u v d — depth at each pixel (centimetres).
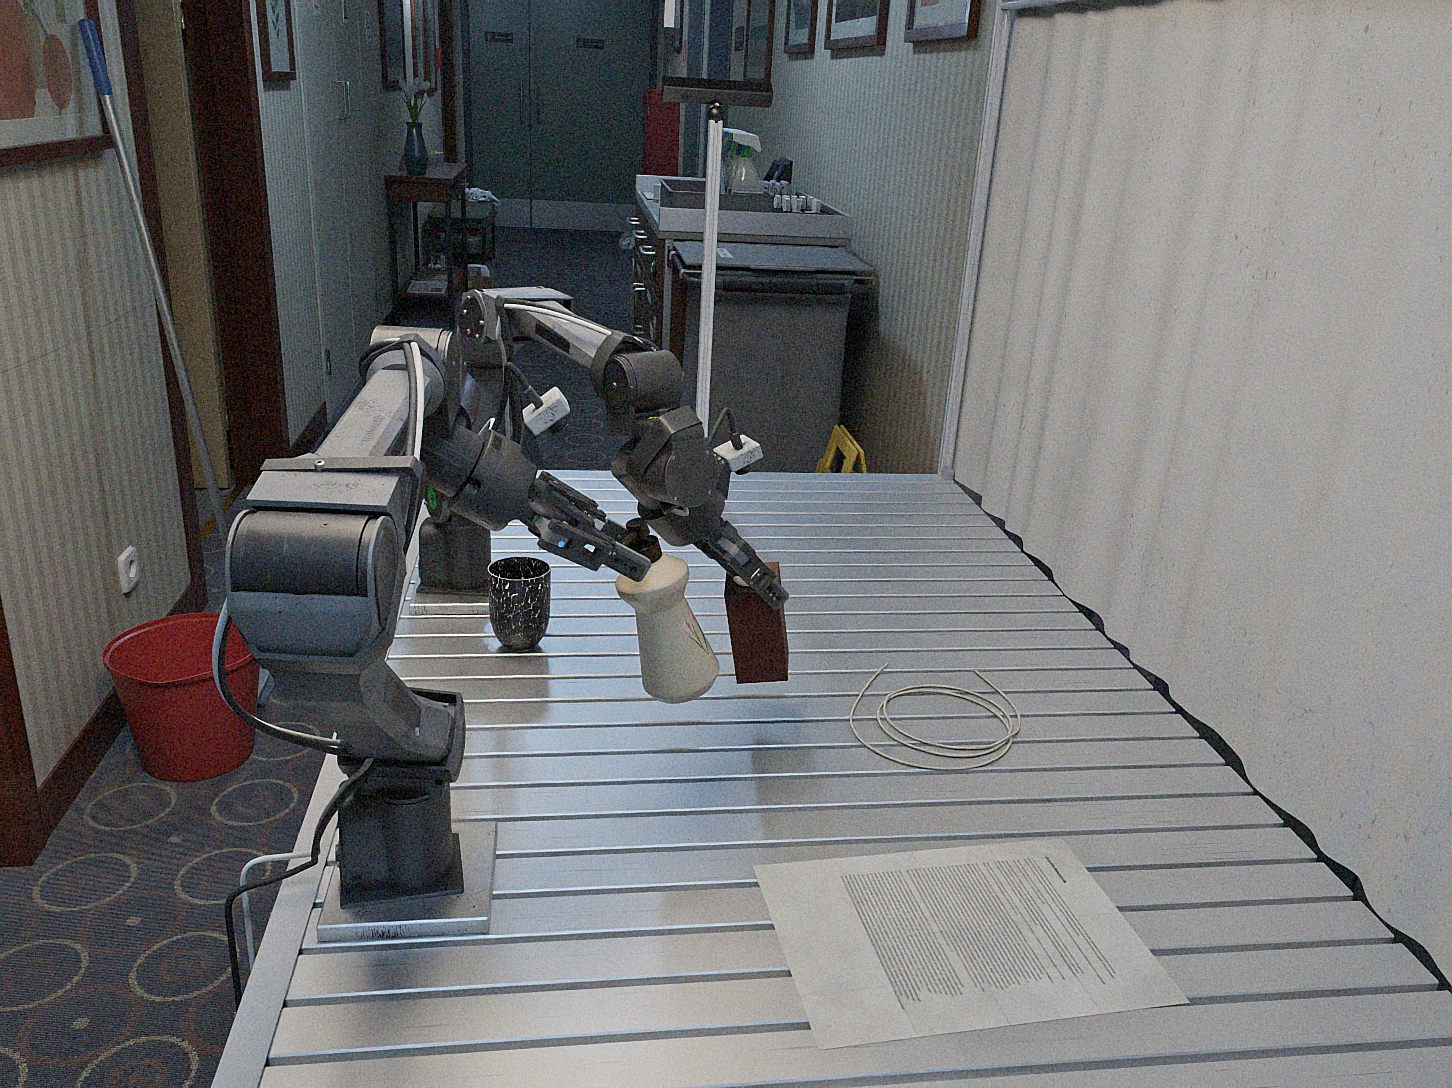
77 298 225.5
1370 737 103.1
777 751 119.7
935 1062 82.5
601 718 123.8
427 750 86.0
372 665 69.4
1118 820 111.8
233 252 362.6
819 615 151.3
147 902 197.6
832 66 382.0
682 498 102.8
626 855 102.3
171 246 354.8
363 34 546.1
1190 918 98.9
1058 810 112.8
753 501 191.5
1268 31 117.5
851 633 146.8
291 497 67.4
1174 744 125.8
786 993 87.9
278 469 69.6
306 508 69.5
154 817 219.4
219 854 210.4
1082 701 133.7
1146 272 142.3
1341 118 107.2
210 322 365.4
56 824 215.3
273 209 376.7
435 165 683.4
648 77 1036.2
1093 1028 86.5
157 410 269.5
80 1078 163.5
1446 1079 84.1
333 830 103.7
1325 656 109.0
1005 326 189.7
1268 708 116.8
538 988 87.6
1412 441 98.6
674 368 106.4
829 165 385.9
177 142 344.8
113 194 243.5
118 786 227.9
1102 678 139.3
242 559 64.5
